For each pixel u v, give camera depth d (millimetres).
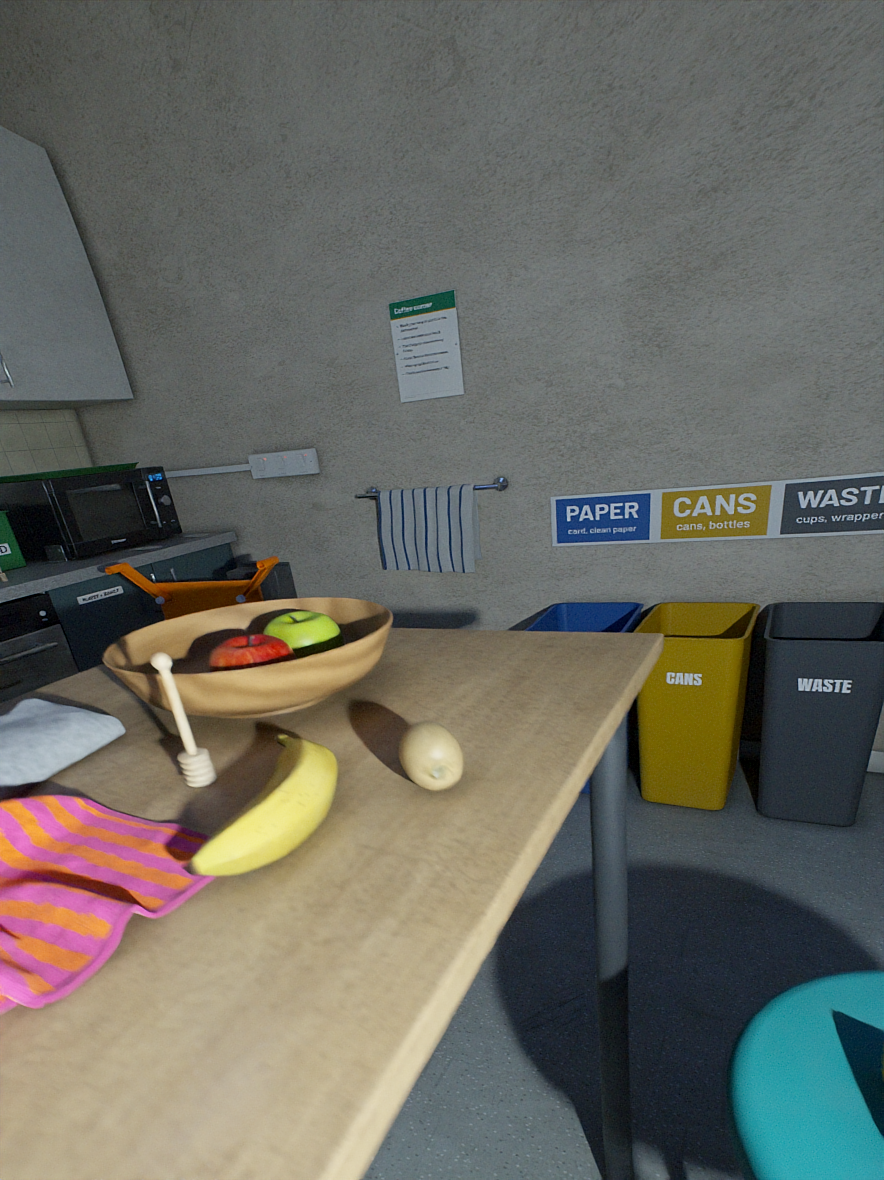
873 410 1763
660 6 1687
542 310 1962
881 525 1855
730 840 1897
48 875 405
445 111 1883
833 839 1855
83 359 2476
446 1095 1275
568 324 1950
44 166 2375
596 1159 1147
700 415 1914
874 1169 474
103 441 2848
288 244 2180
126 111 2239
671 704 1929
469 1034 1393
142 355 2583
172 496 2828
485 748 503
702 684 1862
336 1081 259
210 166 2188
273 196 2141
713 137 1700
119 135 2276
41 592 2153
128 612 2400
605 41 1729
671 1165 1132
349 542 2570
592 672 625
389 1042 272
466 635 779
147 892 379
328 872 381
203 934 345
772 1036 556
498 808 424
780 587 2025
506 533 2297
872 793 2038
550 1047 1345
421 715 575
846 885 1685
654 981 1469
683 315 1833
